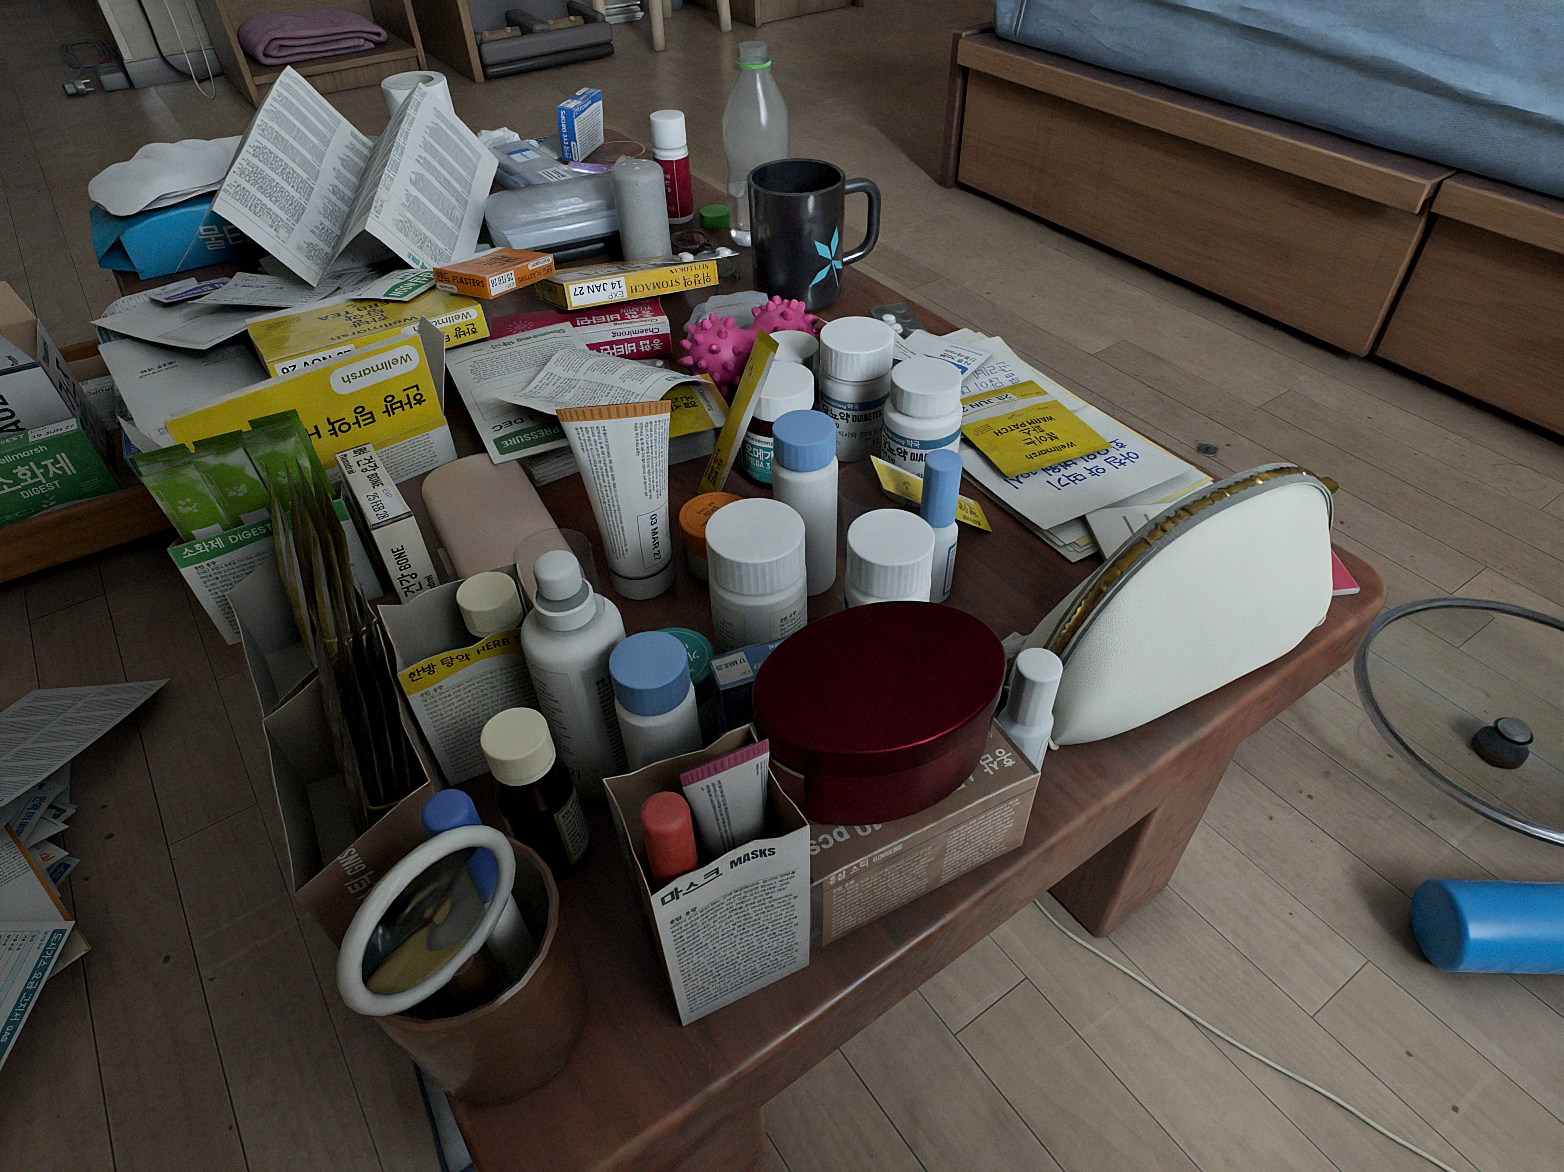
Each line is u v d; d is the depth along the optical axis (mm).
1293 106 1288
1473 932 683
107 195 870
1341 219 1284
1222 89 1356
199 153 896
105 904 784
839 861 375
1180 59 1384
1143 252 1562
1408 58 1145
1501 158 1121
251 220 777
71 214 1850
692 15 2894
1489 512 1116
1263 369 1356
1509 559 1057
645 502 525
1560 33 1032
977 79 1699
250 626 524
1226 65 1334
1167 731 490
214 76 2504
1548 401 1190
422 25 2579
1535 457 1193
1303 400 1296
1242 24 1285
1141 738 487
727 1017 388
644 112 2235
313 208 838
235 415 557
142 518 991
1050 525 594
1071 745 485
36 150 2120
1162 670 454
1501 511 1117
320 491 463
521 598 479
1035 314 1486
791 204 754
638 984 399
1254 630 465
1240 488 427
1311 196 1304
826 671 376
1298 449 1214
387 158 811
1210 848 803
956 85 1732
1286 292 1389
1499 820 746
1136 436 671
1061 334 1439
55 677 968
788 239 774
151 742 905
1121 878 681
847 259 839
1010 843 436
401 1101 670
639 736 392
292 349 673
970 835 409
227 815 844
